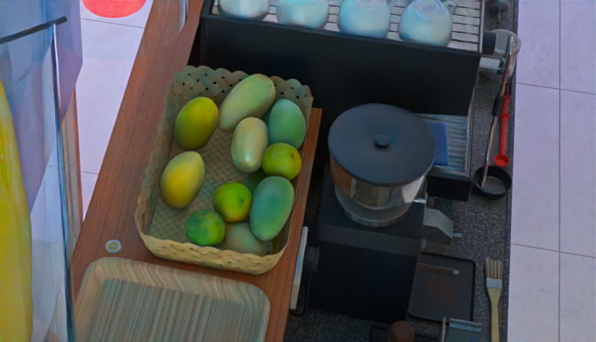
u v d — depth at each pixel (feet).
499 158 9.021
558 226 12.069
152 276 7.305
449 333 7.879
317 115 8.171
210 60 8.247
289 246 7.479
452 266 8.409
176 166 7.428
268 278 7.329
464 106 8.017
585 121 12.952
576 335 11.260
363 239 7.733
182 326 7.112
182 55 8.562
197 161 7.380
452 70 7.846
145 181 7.510
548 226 12.070
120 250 7.485
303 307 7.951
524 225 12.084
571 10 14.055
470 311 8.170
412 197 7.790
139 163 7.931
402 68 7.926
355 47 7.900
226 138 8.031
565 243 11.933
